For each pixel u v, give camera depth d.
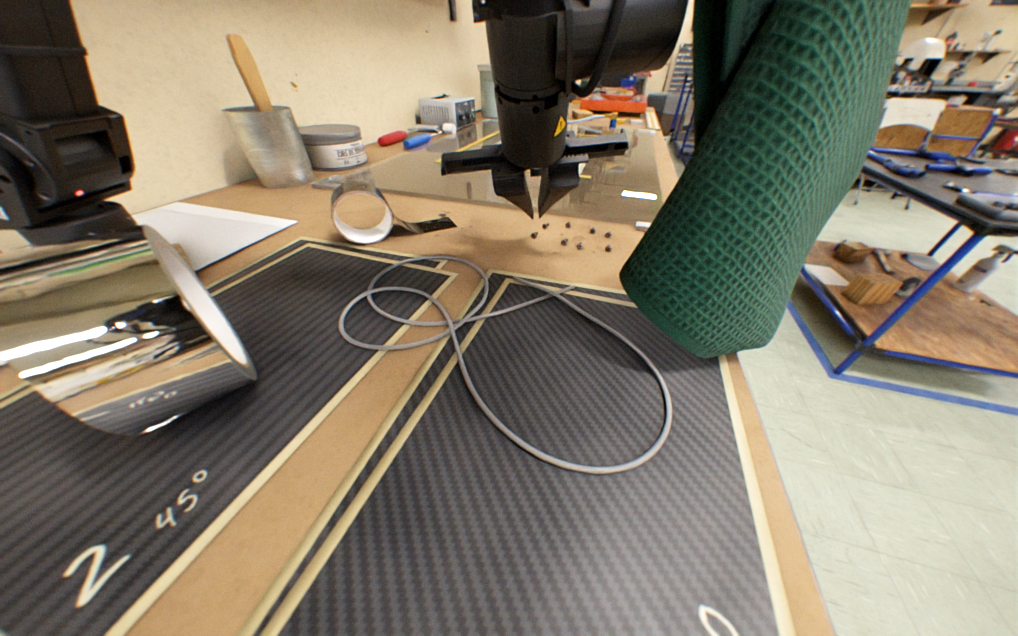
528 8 0.173
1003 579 0.841
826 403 1.272
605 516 0.154
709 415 0.200
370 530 0.147
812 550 0.883
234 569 0.136
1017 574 0.850
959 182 1.252
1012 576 0.846
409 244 0.376
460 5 1.096
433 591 0.131
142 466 0.168
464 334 0.255
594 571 0.137
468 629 0.122
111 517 0.149
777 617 0.127
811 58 0.140
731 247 0.176
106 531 0.145
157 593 0.129
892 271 1.685
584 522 0.152
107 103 0.398
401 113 0.916
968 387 1.352
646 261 0.205
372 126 0.821
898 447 1.130
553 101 0.223
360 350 0.237
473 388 0.208
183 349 0.151
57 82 0.205
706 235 0.178
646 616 0.126
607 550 0.143
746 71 0.157
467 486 0.163
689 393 0.213
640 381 0.220
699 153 0.179
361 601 0.128
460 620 0.124
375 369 0.225
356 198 0.494
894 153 1.622
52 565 0.135
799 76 0.143
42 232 0.239
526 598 0.130
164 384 0.152
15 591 0.128
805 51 0.140
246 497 0.157
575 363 0.232
